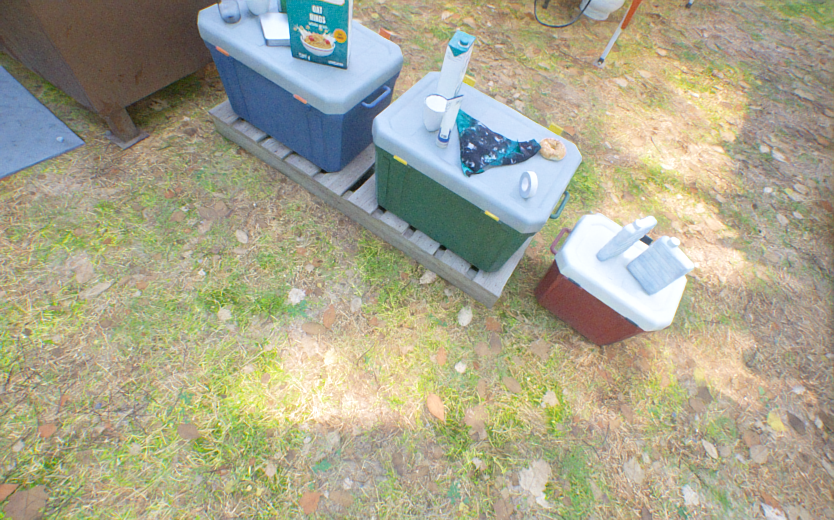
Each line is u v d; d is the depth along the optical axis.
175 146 1.582
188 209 1.451
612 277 1.261
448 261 1.406
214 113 1.559
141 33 1.362
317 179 1.511
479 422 1.255
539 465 1.221
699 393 1.448
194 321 1.253
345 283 1.416
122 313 1.227
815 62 3.037
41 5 1.114
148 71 1.450
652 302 1.241
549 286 1.402
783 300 1.756
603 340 1.419
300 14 1.149
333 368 1.260
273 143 1.536
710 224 1.924
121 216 1.391
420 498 1.120
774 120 2.518
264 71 1.250
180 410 1.122
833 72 2.997
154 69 1.464
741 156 2.259
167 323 1.236
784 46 3.096
